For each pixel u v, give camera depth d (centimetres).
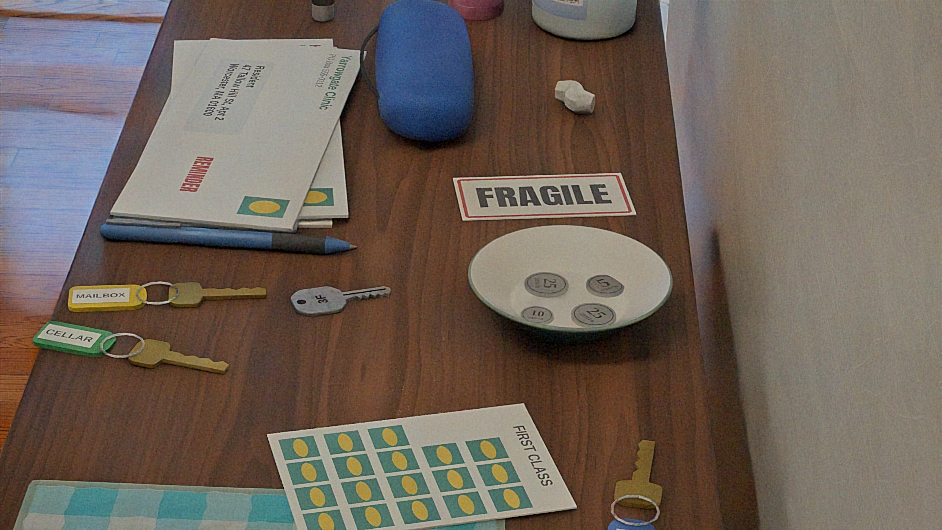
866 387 81.9
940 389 68.6
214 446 102.4
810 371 96.2
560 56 142.0
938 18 71.2
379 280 116.3
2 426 240.8
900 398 75.1
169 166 125.2
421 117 128.2
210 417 104.5
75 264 116.7
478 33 144.8
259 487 99.7
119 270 116.3
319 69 137.2
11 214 282.7
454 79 130.3
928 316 70.9
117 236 118.6
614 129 132.9
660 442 103.9
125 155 127.9
